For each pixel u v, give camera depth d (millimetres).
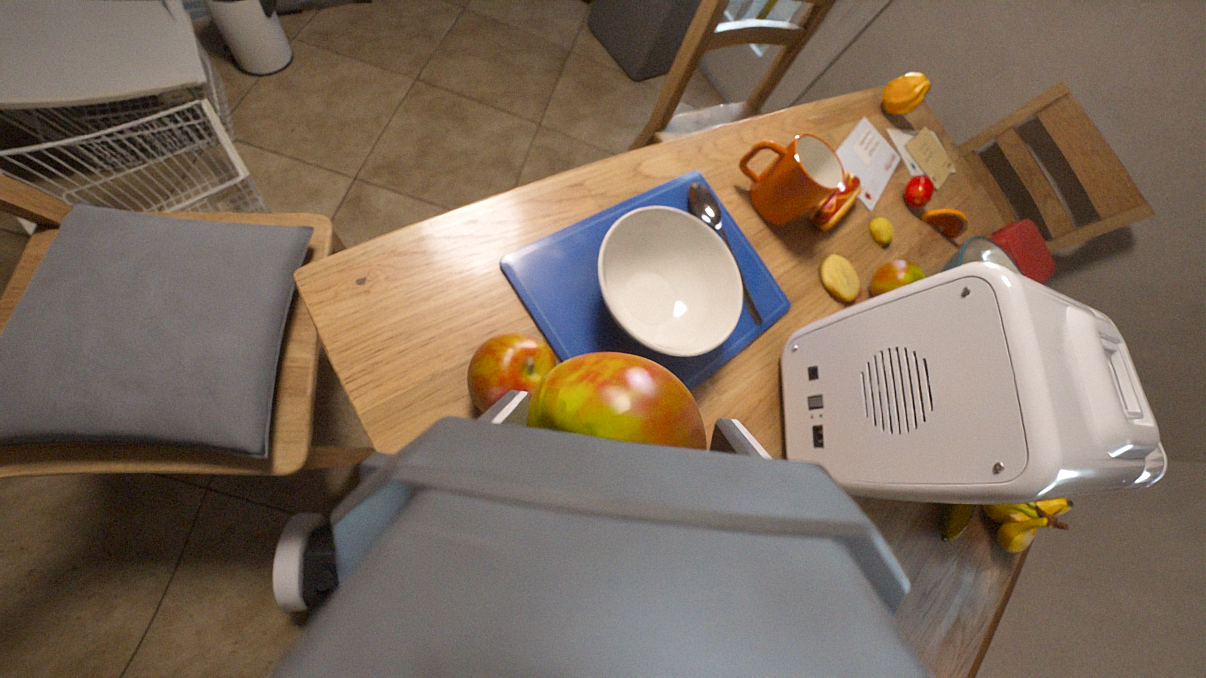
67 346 385
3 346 378
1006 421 217
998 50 907
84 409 386
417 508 61
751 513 67
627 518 66
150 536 725
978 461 229
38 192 455
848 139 647
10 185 432
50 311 390
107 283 416
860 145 656
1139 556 807
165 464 458
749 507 69
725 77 1695
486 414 121
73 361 385
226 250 483
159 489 754
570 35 1553
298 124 1090
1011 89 924
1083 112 780
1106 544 864
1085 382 227
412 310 343
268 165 1030
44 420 373
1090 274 943
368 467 85
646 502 68
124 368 403
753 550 61
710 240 392
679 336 390
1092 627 746
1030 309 222
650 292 413
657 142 924
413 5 1349
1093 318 241
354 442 927
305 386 549
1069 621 776
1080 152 815
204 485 789
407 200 1139
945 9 958
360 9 1271
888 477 291
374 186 1118
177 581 720
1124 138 791
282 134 1066
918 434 274
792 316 485
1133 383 242
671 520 66
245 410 460
